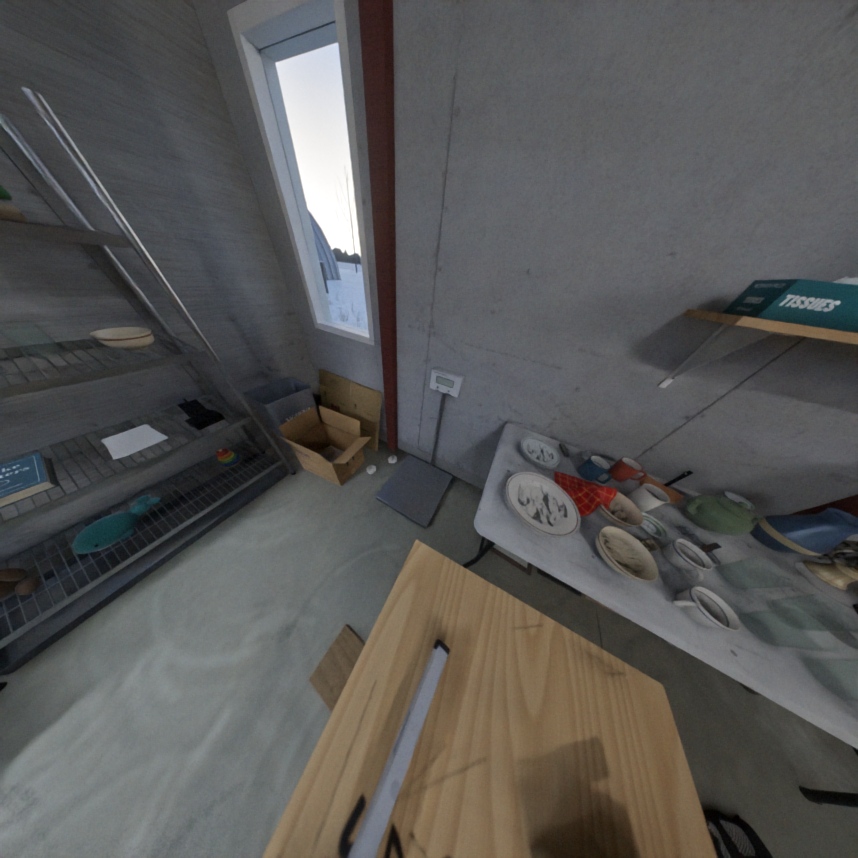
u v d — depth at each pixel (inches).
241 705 28.18
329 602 37.68
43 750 24.24
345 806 10.40
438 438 57.96
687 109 16.76
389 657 14.56
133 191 29.66
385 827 9.19
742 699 33.90
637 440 33.24
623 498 27.65
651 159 18.78
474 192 25.69
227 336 45.44
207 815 22.51
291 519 48.61
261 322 50.13
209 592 36.88
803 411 23.04
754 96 15.33
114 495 39.65
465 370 41.12
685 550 23.74
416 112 24.09
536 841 10.25
